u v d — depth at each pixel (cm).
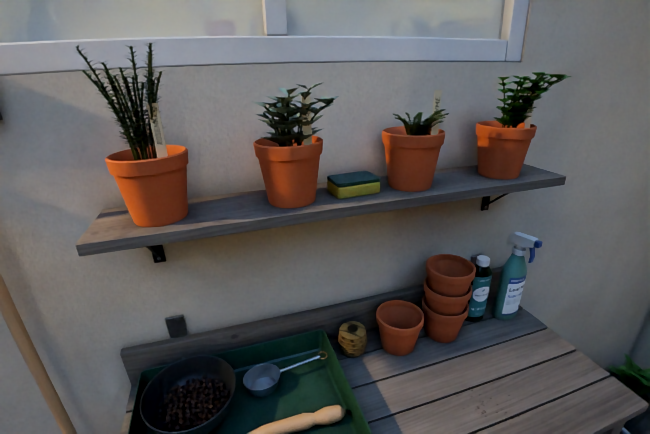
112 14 56.8
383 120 76.0
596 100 93.1
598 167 103.4
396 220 87.1
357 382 79.0
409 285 96.8
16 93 54.1
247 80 64.5
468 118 82.5
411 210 87.3
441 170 84.1
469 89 79.6
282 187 60.6
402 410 72.1
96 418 81.8
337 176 69.8
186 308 78.3
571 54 84.8
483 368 81.5
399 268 93.3
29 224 61.9
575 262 117.6
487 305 103.6
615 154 103.7
